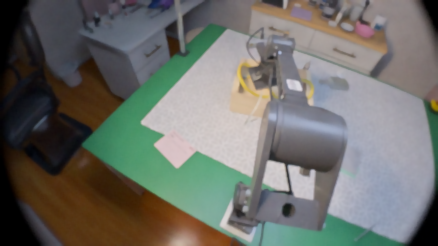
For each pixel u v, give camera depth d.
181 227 1.277
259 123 0.906
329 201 0.194
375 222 0.650
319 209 0.205
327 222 0.658
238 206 0.518
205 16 2.102
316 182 0.231
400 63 1.536
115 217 1.281
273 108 0.207
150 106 0.941
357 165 0.776
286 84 0.303
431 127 0.945
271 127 0.197
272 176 0.754
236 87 0.851
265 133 0.199
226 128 0.880
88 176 1.441
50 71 2.152
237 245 1.226
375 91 1.085
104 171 1.477
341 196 0.713
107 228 1.232
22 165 1.428
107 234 1.209
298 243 0.615
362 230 0.638
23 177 1.366
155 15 1.488
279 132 0.195
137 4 1.572
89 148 0.787
